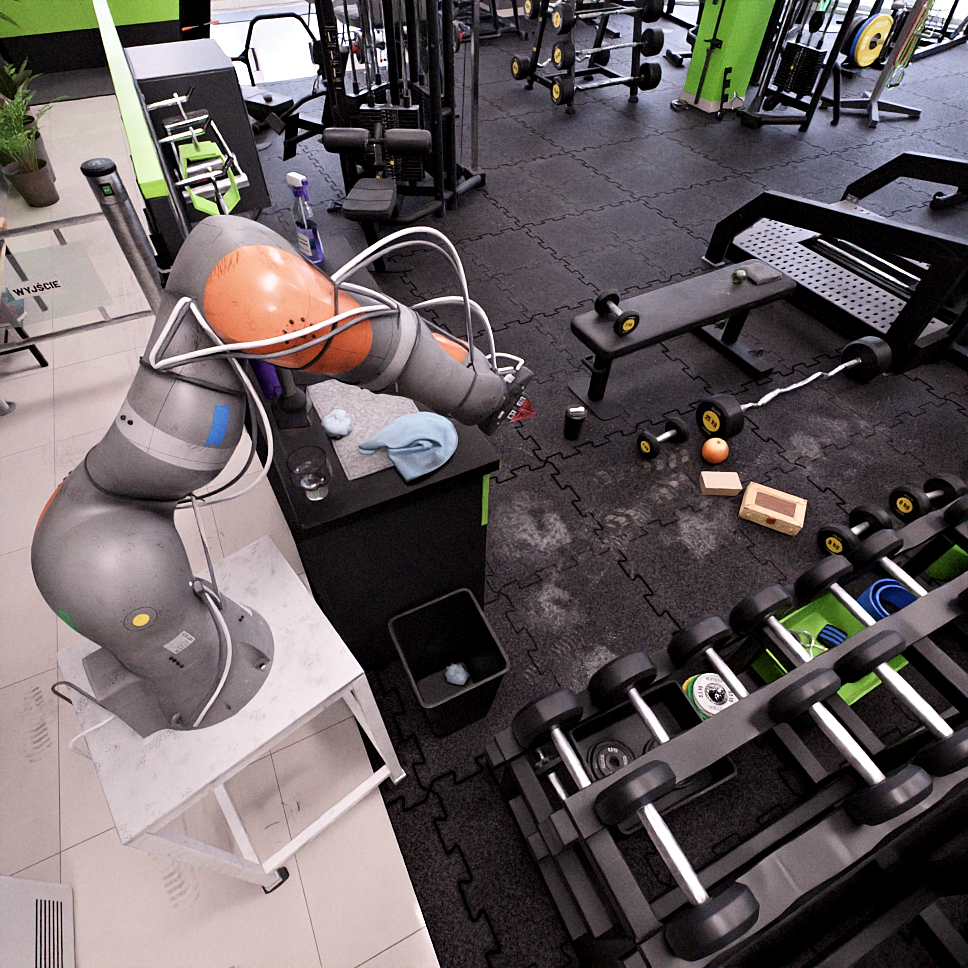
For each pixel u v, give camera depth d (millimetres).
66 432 2696
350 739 1800
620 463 2551
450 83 3560
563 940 1478
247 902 1533
